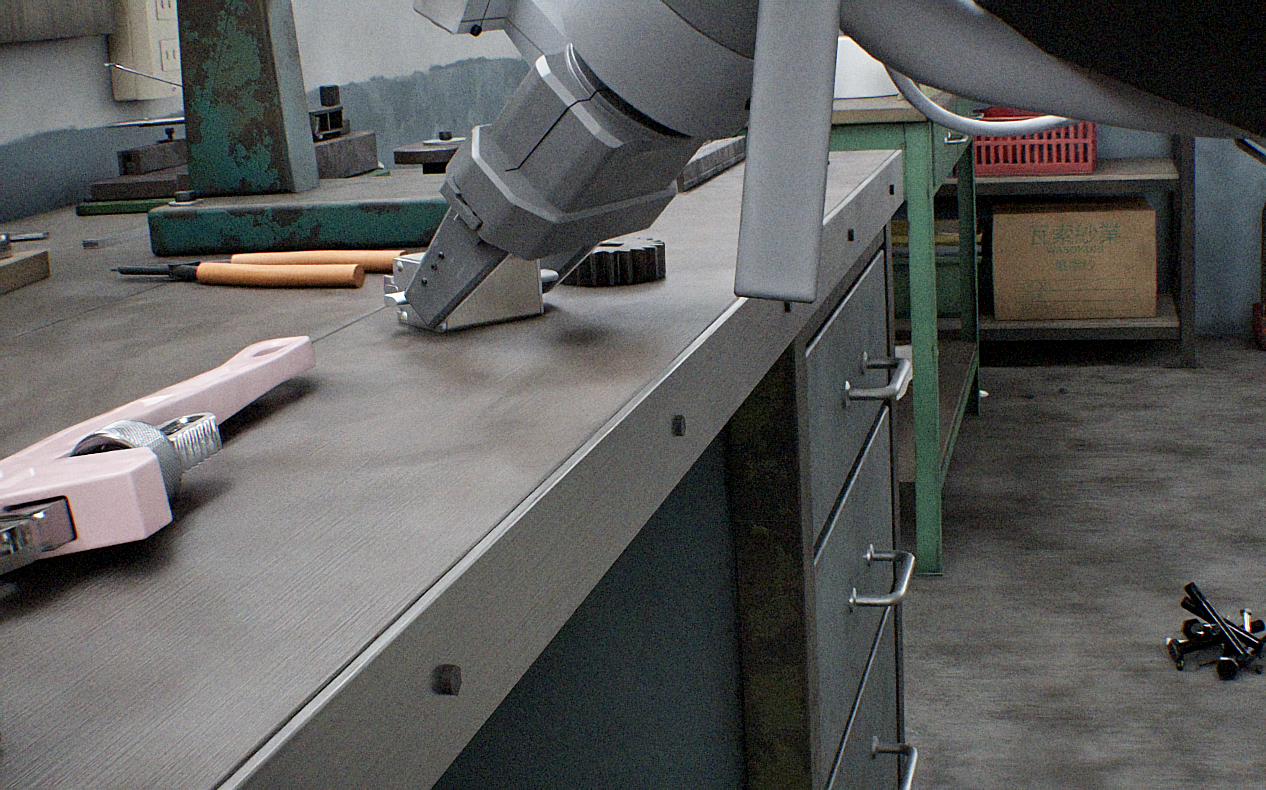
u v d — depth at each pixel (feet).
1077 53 0.407
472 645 1.444
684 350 2.250
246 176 3.593
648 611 3.471
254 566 1.459
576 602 1.737
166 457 1.579
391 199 3.369
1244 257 15.694
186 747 1.095
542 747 3.601
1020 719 7.874
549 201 2.286
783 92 0.260
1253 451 11.945
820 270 3.305
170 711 1.155
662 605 3.460
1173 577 9.571
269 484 1.717
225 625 1.319
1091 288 14.790
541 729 3.591
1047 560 10.009
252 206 3.440
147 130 5.253
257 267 2.996
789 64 0.260
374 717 1.243
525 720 3.595
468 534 1.515
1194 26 0.376
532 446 1.802
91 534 1.450
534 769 3.618
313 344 2.443
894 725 4.922
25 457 1.599
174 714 1.149
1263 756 7.282
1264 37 0.368
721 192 3.978
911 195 9.414
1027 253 14.825
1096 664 8.439
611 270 2.758
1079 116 0.431
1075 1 0.389
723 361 2.432
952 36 0.400
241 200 3.525
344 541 1.515
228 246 3.468
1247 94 0.390
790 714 3.388
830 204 3.641
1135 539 10.265
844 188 3.915
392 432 1.900
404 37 7.273
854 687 4.076
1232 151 15.496
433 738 1.356
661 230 3.395
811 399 3.447
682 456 2.187
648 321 2.453
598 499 1.816
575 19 2.213
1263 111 0.393
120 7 4.976
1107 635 8.801
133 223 4.184
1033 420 13.186
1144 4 0.378
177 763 1.071
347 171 4.564
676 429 2.144
